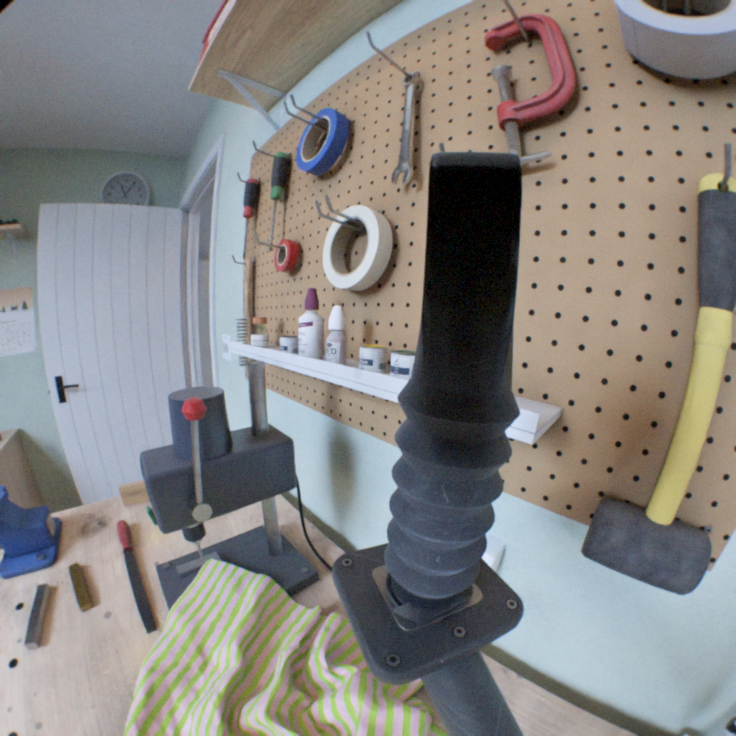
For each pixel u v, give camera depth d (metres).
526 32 0.153
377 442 0.464
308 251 0.476
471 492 0.073
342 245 0.388
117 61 0.459
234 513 0.600
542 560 0.296
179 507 0.301
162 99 0.760
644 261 0.171
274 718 0.205
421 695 0.272
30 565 0.300
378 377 0.270
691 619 0.170
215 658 0.282
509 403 0.069
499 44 0.173
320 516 0.647
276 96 0.492
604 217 0.183
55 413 1.080
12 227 0.685
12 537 0.296
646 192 0.152
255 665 0.290
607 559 0.179
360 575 0.107
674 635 0.181
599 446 0.225
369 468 0.490
